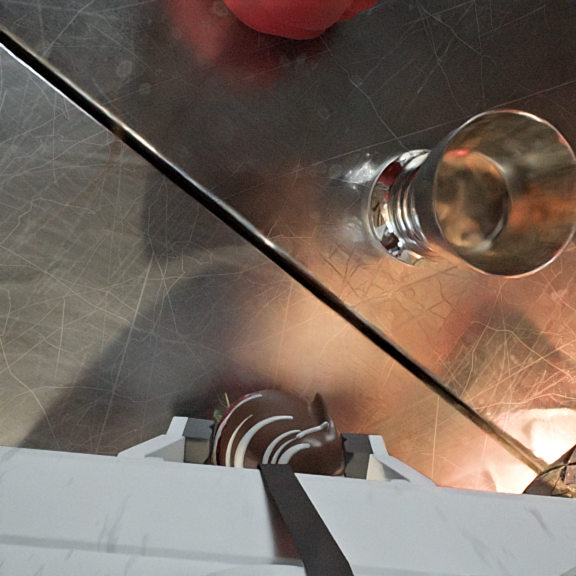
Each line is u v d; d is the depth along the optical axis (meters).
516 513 0.157
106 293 0.224
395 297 0.251
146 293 0.227
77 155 0.218
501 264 0.208
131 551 0.130
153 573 0.125
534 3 0.257
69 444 0.224
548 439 0.272
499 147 0.212
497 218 0.220
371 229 0.244
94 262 0.222
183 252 0.229
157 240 0.227
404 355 0.255
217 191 0.231
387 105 0.245
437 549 0.139
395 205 0.228
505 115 0.192
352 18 0.239
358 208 0.244
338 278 0.244
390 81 0.244
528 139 0.203
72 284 0.221
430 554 0.137
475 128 0.202
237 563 0.131
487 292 0.260
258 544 0.134
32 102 0.214
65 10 0.215
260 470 0.166
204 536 0.135
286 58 0.234
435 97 0.249
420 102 0.248
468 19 0.251
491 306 0.261
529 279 0.265
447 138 0.187
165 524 0.137
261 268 0.237
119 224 0.223
